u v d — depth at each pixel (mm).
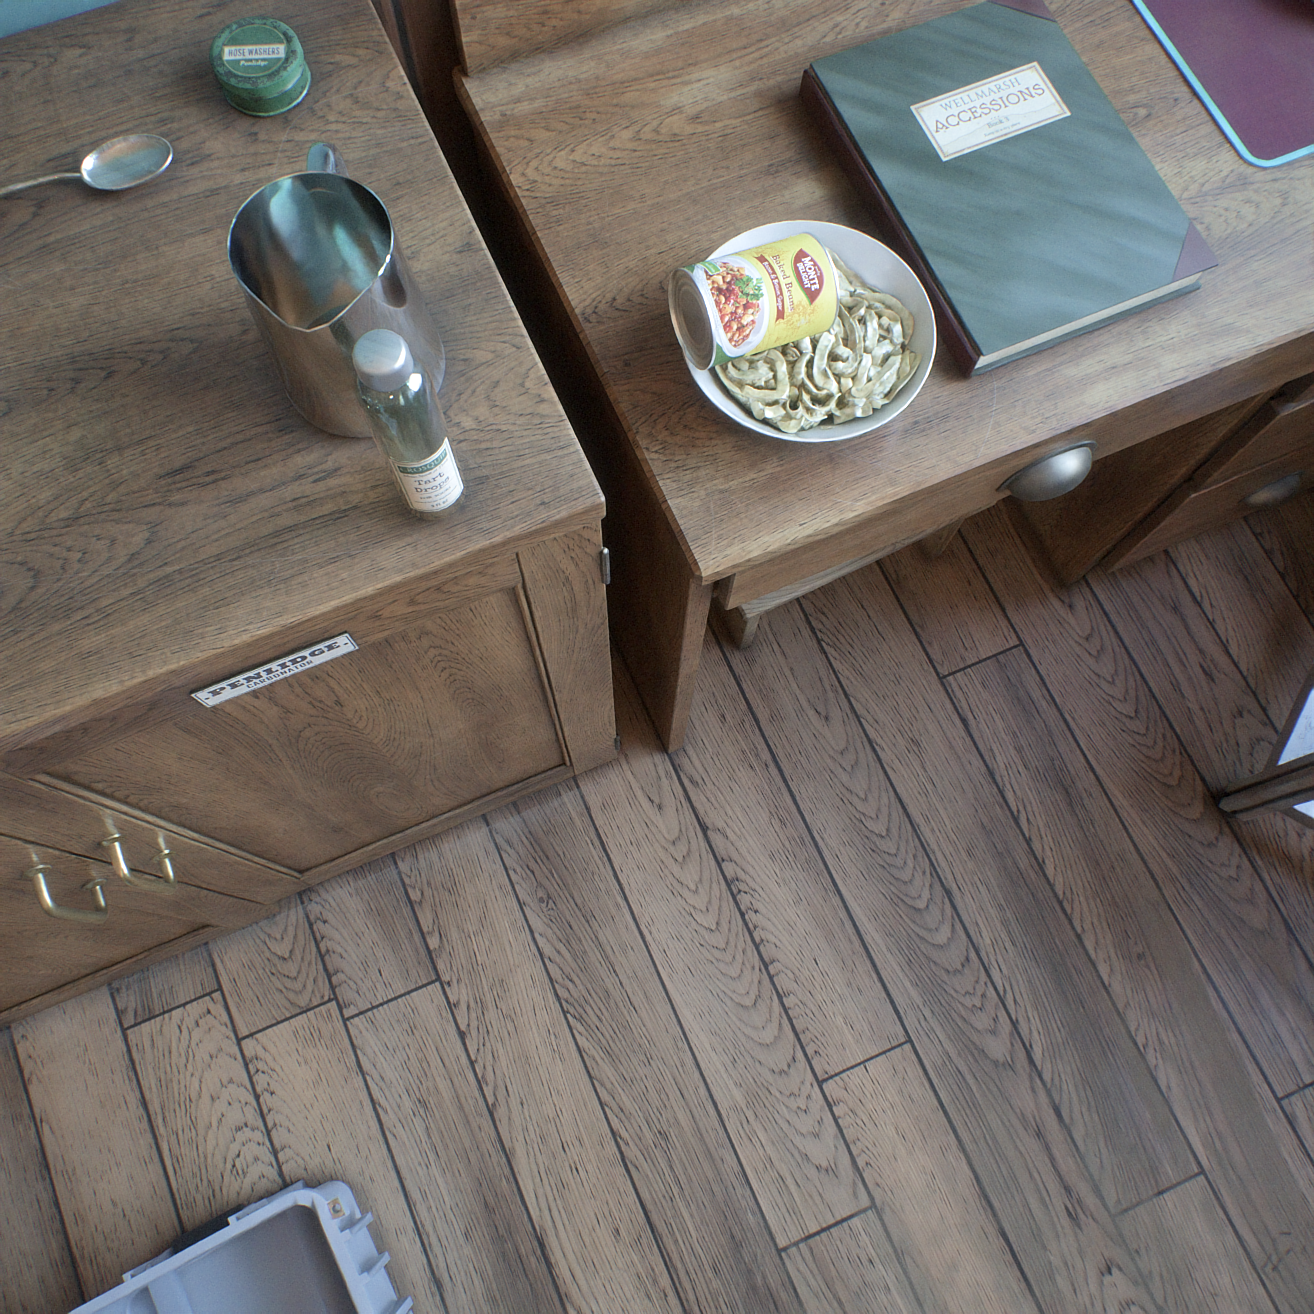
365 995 1542
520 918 1572
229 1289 1433
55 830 907
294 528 740
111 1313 1386
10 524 739
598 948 1562
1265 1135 1501
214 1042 1523
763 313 819
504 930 1567
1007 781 1632
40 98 834
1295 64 1023
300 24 855
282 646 763
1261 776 1519
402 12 971
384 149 824
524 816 1612
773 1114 1504
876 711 1659
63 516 741
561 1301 1439
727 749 1641
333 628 770
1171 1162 1491
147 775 902
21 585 728
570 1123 1498
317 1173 1479
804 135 1000
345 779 1138
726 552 889
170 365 773
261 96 813
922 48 985
